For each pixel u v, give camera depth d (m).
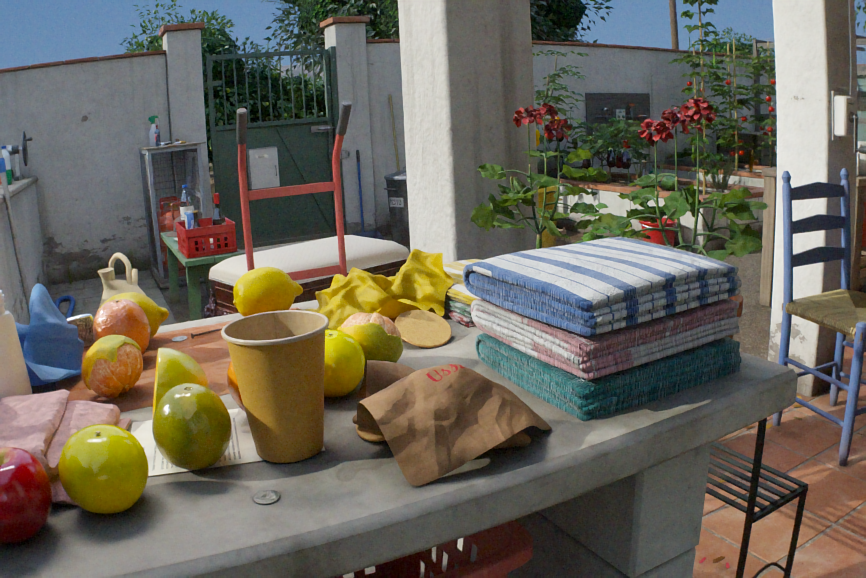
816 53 2.277
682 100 8.230
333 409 0.694
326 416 0.678
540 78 7.230
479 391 0.580
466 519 0.532
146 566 0.431
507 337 0.730
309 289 2.859
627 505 0.744
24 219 4.077
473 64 1.604
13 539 0.428
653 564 0.764
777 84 2.467
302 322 0.622
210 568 0.443
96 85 5.262
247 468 0.575
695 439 0.645
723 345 0.716
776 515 1.796
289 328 0.626
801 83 2.366
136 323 0.826
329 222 6.457
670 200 1.170
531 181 1.446
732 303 0.714
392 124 6.507
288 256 2.899
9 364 0.665
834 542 1.623
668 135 1.098
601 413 0.645
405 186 6.002
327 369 0.692
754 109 8.903
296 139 6.186
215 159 5.853
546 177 1.513
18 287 3.389
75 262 5.442
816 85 2.308
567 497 0.578
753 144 7.341
